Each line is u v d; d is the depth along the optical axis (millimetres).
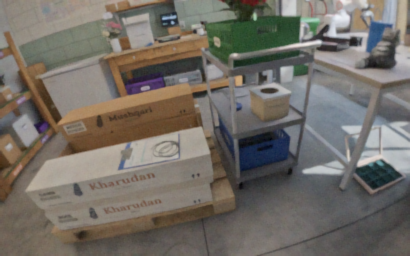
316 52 1258
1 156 1711
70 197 912
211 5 2750
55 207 944
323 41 1532
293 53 899
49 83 2408
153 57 2362
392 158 1261
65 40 2663
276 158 1258
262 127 1013
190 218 1165
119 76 2420
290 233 995
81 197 922
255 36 826
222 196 1126
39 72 2482
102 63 2523
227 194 1133
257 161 1240
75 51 2774
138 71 3108
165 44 2280
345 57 1083
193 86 2722
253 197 1246
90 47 2787
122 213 1050
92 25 2632
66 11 2454
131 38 2346
